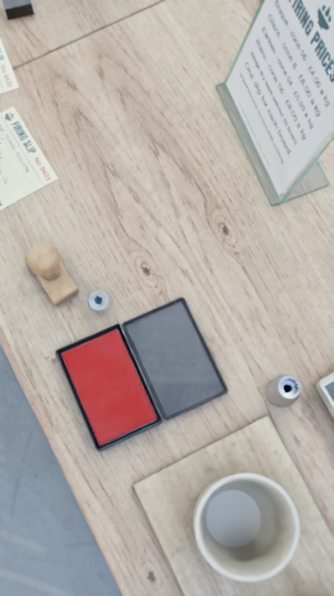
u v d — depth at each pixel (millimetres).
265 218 719
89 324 687
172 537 622
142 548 630
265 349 681
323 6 558
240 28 781
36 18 783
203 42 776
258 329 686
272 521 601
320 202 724
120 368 661
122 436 653
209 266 704
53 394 668
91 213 719
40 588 1322
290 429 660
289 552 524
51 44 774
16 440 1397
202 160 736
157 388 667
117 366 661
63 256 706
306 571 615
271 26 637
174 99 756
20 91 757
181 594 620
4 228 714
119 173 731
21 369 674
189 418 662
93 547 1343
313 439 658
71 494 1369
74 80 761
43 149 738
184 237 712
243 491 625
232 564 568
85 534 1349
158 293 696
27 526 1353
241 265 705
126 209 720
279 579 613
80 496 642
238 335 685
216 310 691
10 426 1405
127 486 645
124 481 646
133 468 649
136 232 713
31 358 677
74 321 687
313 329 687
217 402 667
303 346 682
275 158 701
